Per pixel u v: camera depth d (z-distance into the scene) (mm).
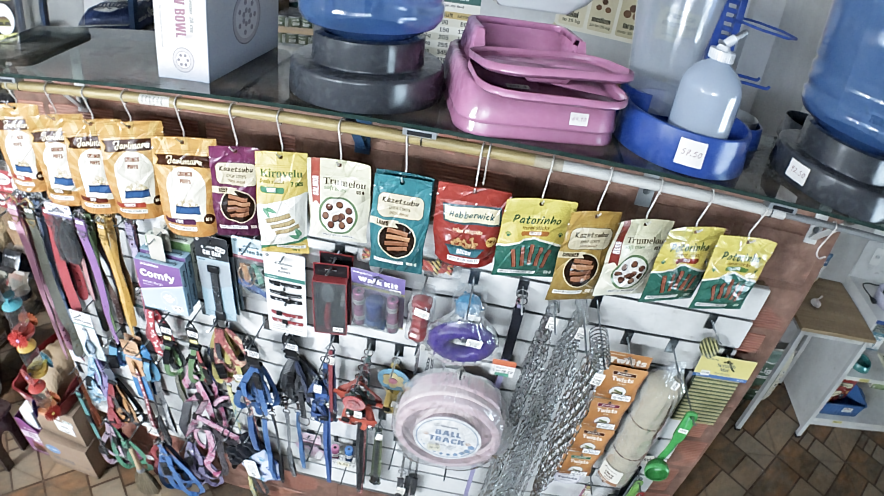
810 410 2783
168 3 931
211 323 1600
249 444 1794
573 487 1777
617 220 1047
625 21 3156
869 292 2553
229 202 1128
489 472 1771
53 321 1629
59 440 2012
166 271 1334
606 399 1400
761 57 3012
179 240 1362
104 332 1732
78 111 1305
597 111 935
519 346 1452
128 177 1121
